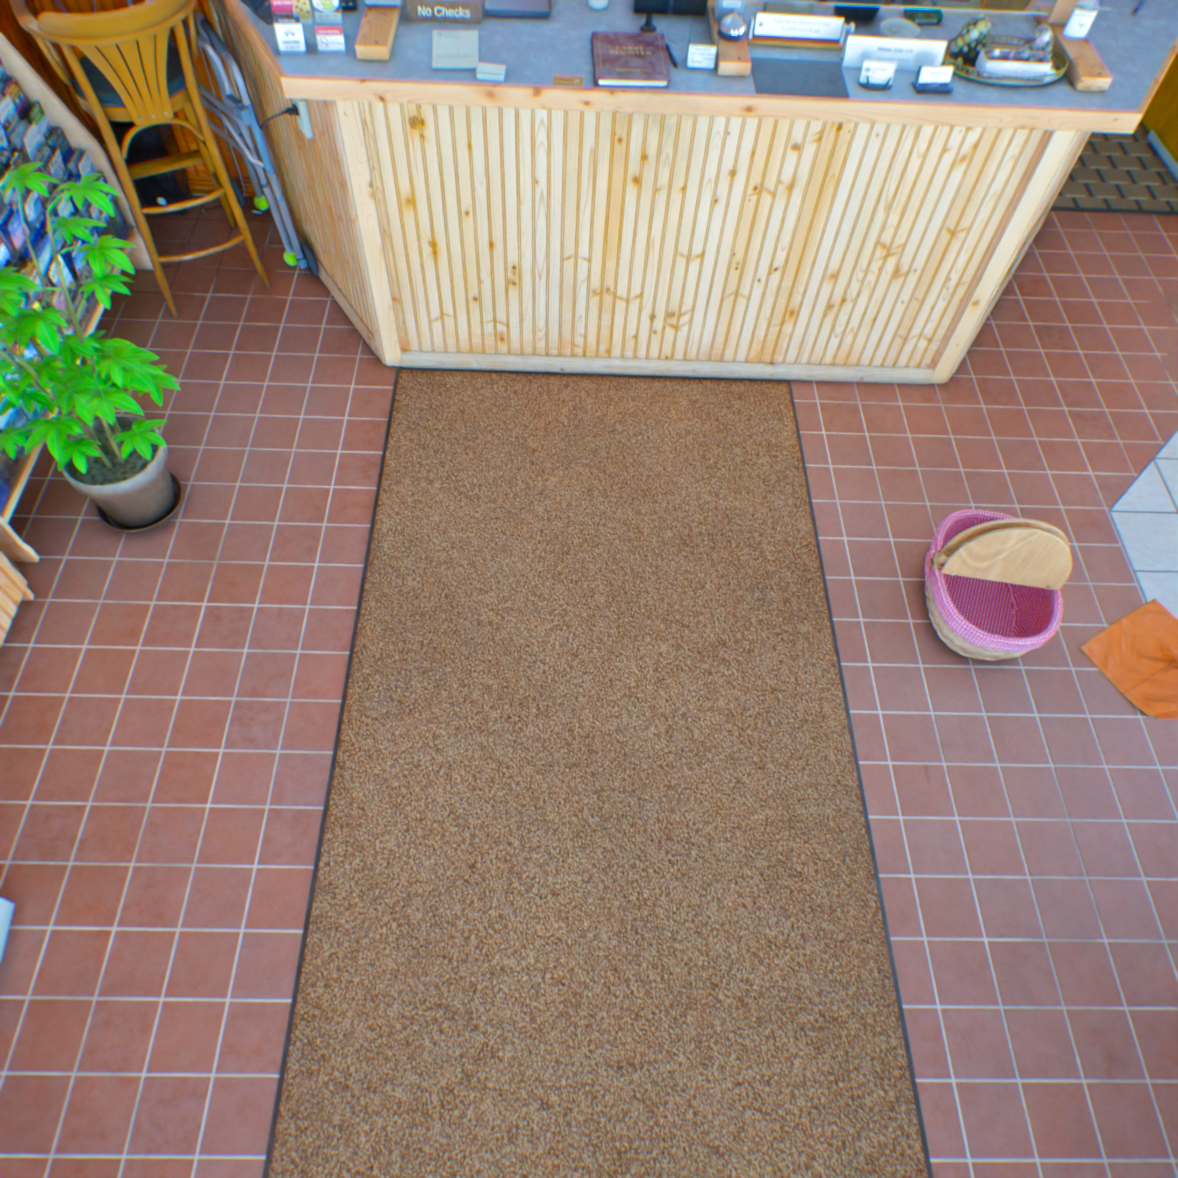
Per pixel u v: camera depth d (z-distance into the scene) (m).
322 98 2.395
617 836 2.346
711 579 2.814
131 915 2.194
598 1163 1.943
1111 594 2.853
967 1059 2.093
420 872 2.273
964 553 2.557
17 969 2.115
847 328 3.151
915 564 2.888
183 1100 1.982
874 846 2.367
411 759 2.440
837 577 2.849
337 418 3.136
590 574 2.805
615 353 3.251
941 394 3.328
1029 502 3.053
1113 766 2.525
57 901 2.206
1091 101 2.454
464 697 2.551
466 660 2.617
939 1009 2.153
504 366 3.286
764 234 2.833
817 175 2.662
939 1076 2.071
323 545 2.833
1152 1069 2.098
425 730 2.489
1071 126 2.454
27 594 2.649
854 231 2.823
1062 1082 2.076
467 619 2.695
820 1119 2.006
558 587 2.773
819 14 2.670
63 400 2.229
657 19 2.612
